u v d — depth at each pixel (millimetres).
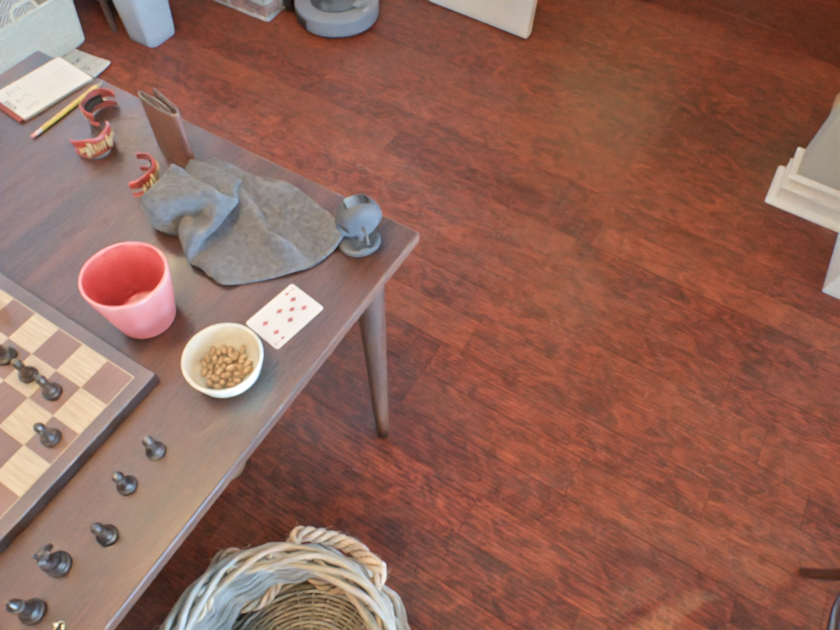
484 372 1680
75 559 690
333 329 861
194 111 2209
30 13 2150
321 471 1521
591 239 1940
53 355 805
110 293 837
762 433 1606
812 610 1377
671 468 1549
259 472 1516
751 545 1452
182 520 717
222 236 933
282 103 2243
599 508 1491
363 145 2137
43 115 1079
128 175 1007
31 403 768
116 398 775
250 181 984
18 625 653
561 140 2179
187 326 857
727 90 2359
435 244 1912
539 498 1500
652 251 1921
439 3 2587
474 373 1677
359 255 922
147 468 749
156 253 809
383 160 2101
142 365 801
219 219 905
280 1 2524
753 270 1893
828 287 1836
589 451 1568
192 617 935
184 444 767
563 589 1391
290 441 1560
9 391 776
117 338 844
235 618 1279
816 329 1784
